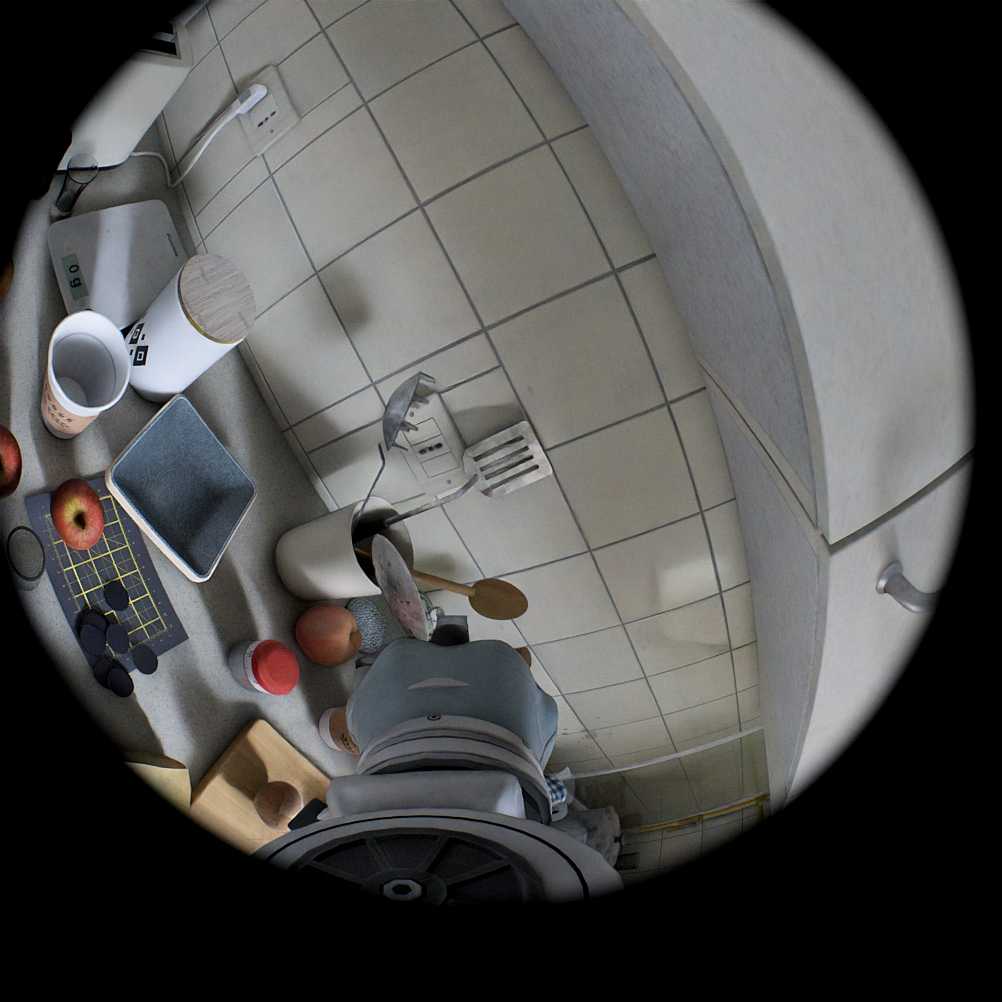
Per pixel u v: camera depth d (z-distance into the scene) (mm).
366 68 410
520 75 386
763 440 252
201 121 466
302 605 515
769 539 315
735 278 187
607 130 313
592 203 425
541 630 638
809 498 174
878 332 119
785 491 223
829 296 122
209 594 399
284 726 393
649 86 151
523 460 544
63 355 274
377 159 452
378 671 147
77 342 278
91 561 278
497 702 127
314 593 493
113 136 321
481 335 501
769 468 255
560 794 588
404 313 511
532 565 595
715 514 512
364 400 562
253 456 541
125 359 298
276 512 542
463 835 51
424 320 509
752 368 223
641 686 649
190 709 302
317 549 474
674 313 445
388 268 496
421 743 97
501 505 571
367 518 557
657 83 139
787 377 163
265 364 578
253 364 583
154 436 384
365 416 569
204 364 393
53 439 277
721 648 587
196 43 412
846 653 171
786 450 199
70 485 248
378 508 544
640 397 485
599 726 714
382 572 355
